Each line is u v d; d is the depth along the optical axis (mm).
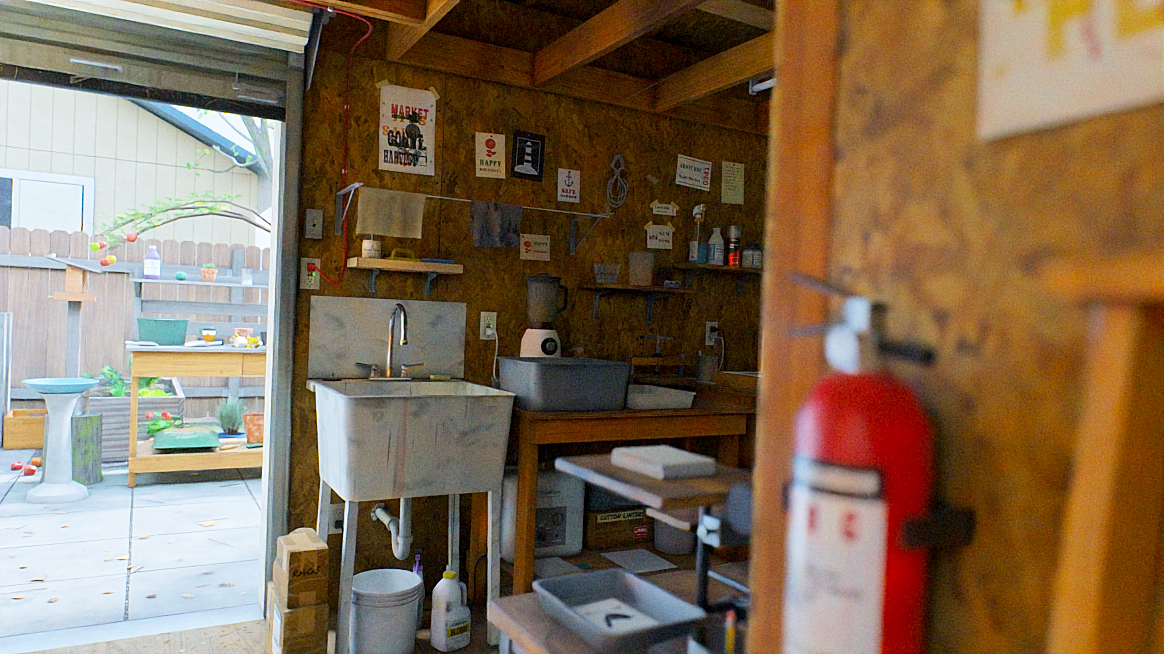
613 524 3261
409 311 3075
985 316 611
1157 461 450
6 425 5741
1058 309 562
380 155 2998
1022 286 586
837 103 750
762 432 827
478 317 3221
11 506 4235
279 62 2784
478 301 3218
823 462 604
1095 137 544
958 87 637
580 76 3368
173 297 7335
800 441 630
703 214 3604
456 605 2662
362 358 2993
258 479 5139
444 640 2643
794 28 801
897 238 684
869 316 621
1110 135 535
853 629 589
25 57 2411
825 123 761
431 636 2685
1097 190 542
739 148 3856
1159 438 449
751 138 3891
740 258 3884
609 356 3534
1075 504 443
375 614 2520
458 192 3160
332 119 2911
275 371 2824
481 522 3081
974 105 624
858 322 628
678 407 2963
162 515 4185
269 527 2833
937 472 644
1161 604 501
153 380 6218
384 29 2995
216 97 2675
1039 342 574
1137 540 447
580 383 2745
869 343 620
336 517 2968
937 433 645
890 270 690
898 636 589
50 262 6827
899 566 587
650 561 3072
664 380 3307
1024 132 588
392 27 2918
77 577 3210
